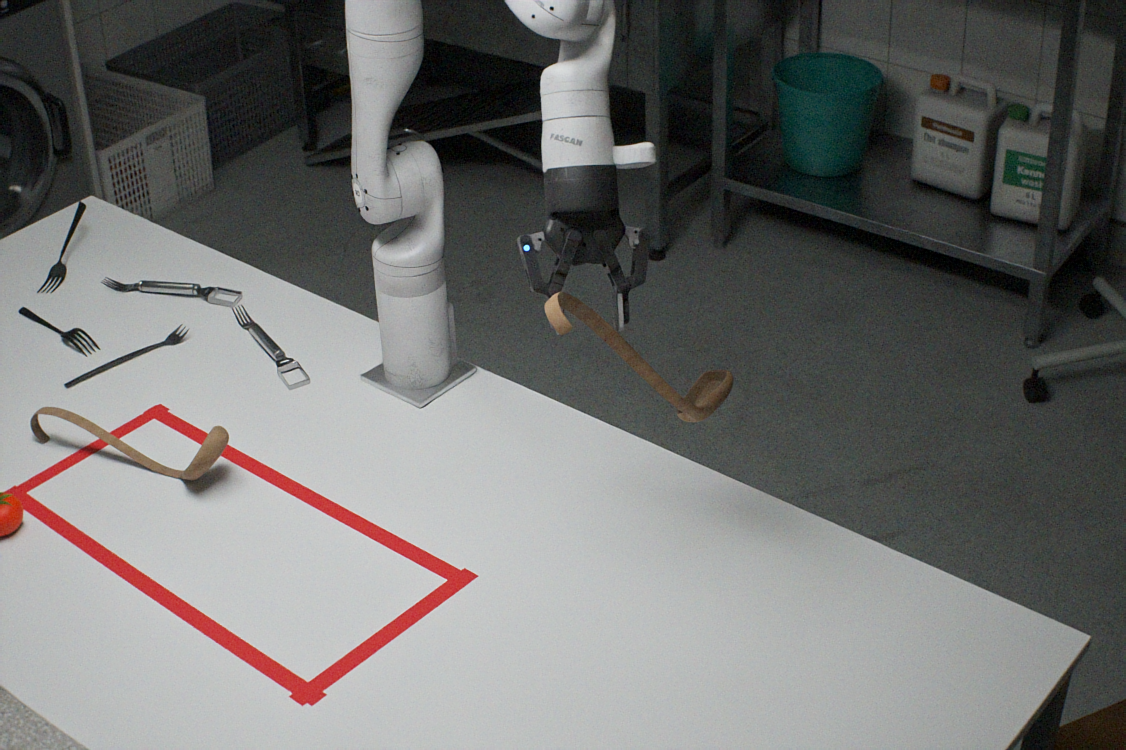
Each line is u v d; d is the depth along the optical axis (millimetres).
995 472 3124
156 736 1619
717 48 3633
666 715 1627
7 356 2256
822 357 3495
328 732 1621
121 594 1811
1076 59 3116
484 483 1968
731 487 1943
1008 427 3249
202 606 1791
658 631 1734
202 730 1626
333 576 1829
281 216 4147
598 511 1914
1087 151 3709
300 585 1818
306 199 4223
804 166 3785
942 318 3614
